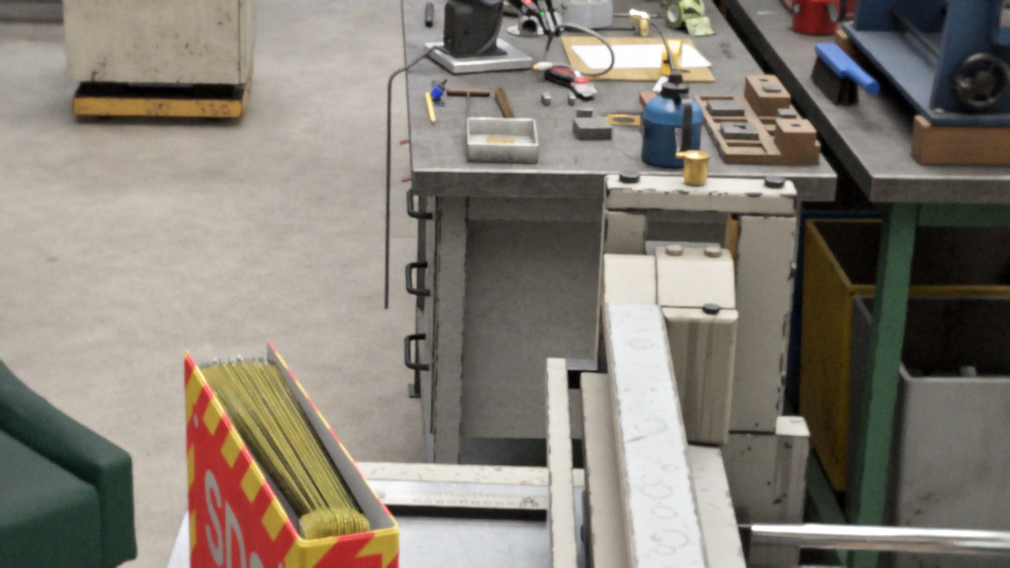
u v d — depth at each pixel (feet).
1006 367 11.082
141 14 18.770
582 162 9.195
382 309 14.924
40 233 16.247
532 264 9.462
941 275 12.271
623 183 5.428
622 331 5.066
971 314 10.970
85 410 13.055
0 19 23.075
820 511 10.762
